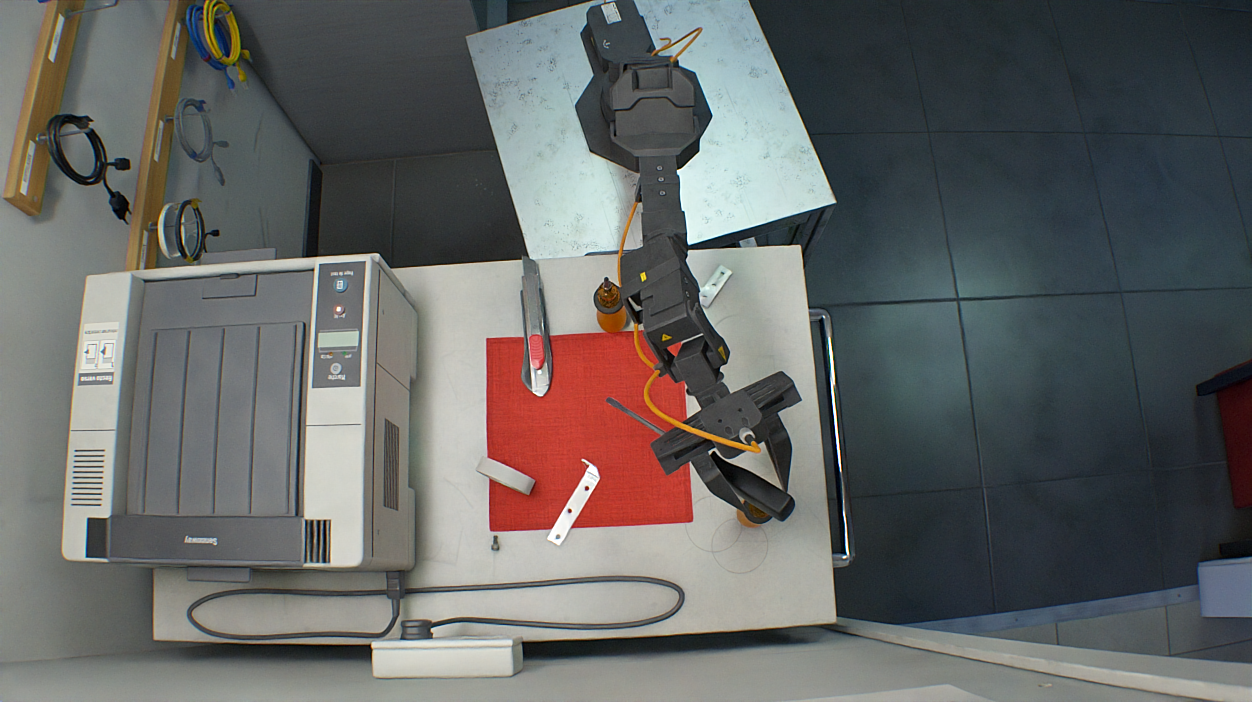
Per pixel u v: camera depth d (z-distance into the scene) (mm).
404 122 2032
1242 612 1708
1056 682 539
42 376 1033
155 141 1313
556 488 1130
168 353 976
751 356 1167
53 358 1060
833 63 2240
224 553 893
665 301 836
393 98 1924
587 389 1160
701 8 1465
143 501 932
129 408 961
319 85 1842
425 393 1164
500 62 1446
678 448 847
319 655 1236
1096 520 1940
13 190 949
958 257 2103
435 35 1706
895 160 2169
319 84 1838
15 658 915
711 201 1376
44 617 987
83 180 1051
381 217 2158
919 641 880
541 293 1180
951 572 1922
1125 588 1898
